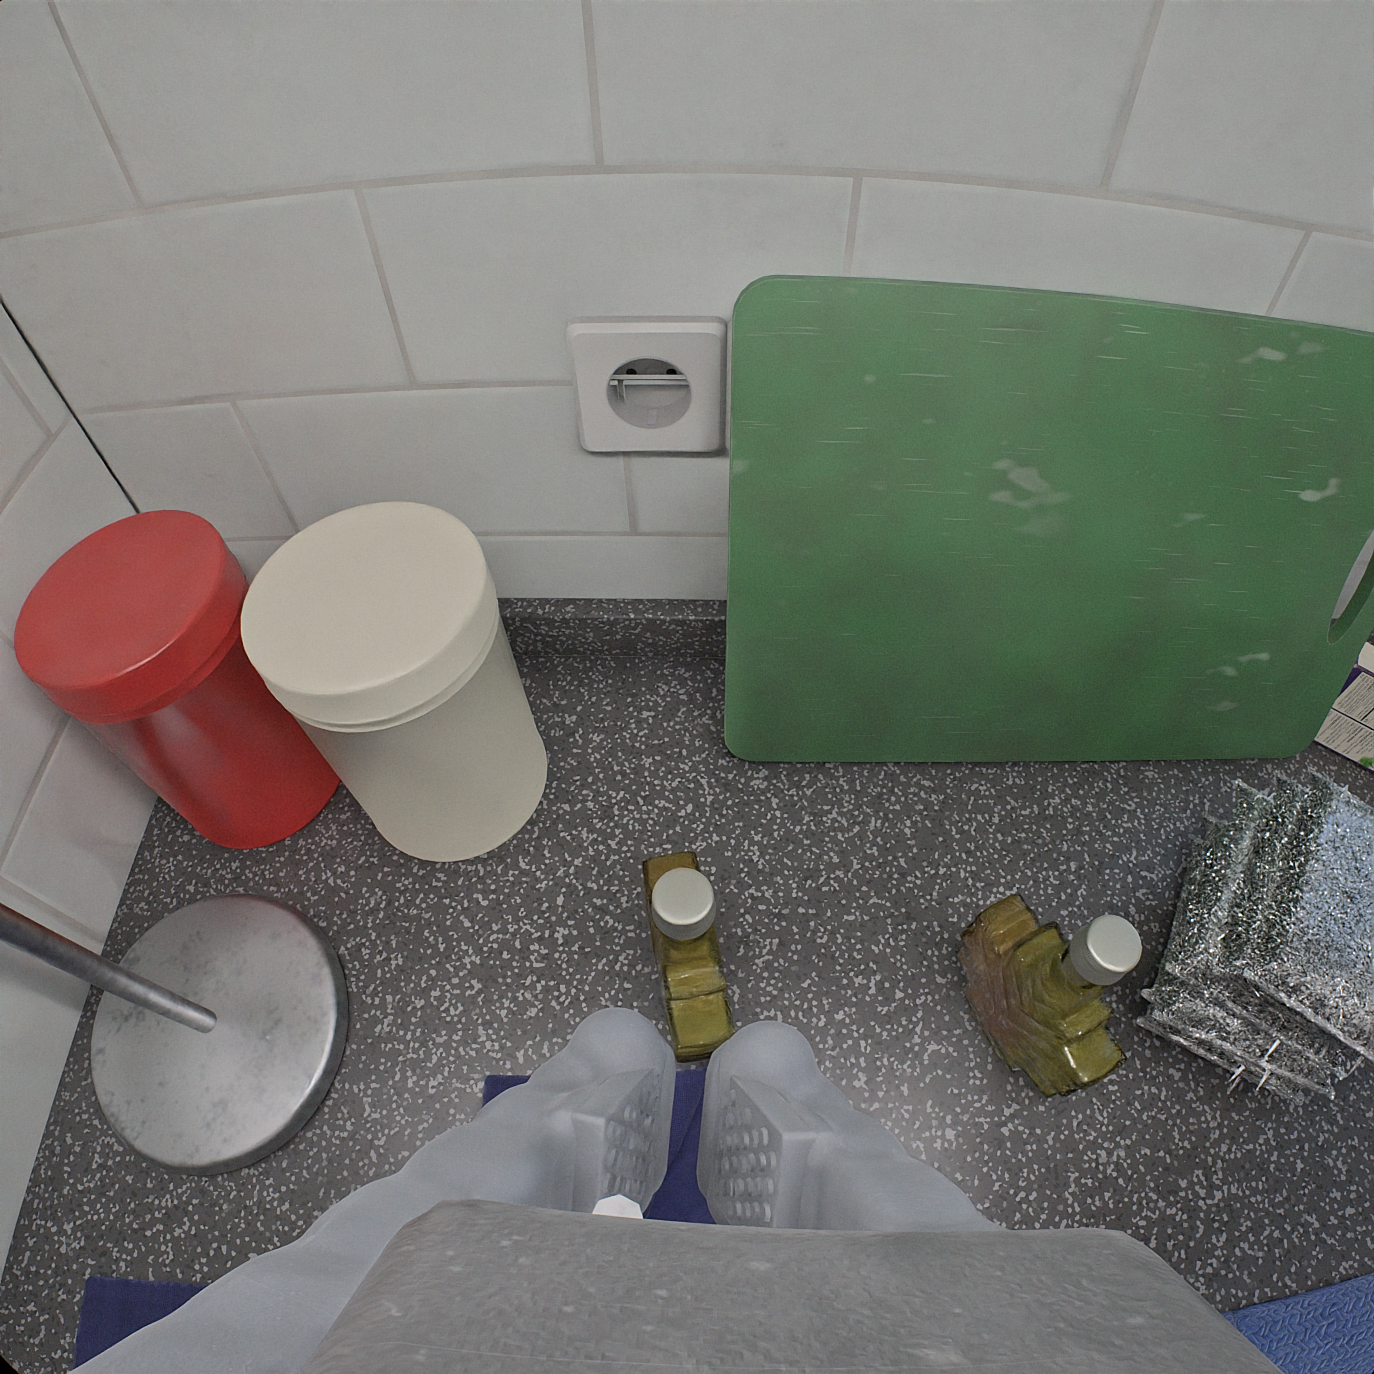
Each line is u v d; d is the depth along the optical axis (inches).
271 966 15.01
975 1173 13.28
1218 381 12.73
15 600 13.34
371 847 17.11
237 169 10.86
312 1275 2.57
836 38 9.54
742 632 16.13
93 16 8.82
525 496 16.70
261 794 15.81
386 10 9.19
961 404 13.25
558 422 15.13
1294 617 15.60
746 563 15.20
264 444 15.45
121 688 12.04
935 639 16.15
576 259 12.40
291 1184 13.07
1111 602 15.52
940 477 14.07
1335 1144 13.04
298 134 10.50
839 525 14.69
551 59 9.83
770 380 13.11
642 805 17.74
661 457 15.81
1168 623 15.78
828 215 11.70
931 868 16.82
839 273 12.51
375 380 14.26
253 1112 13.37
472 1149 3.88
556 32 9.54
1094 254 11.87
